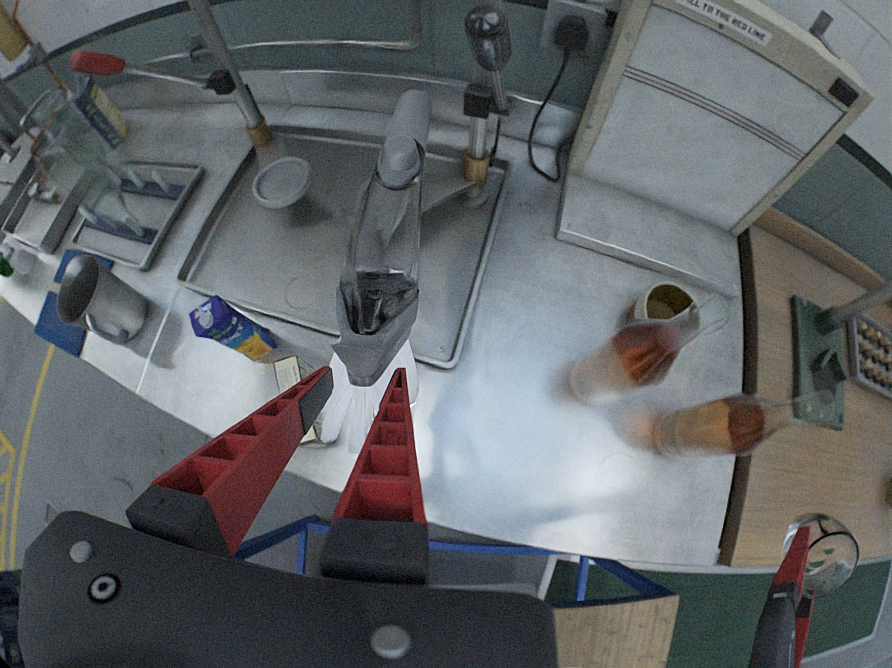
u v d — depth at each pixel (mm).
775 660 114
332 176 631
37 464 1167
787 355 541
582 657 527
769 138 378
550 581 1148
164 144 694
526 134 660
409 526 73
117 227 593
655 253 565
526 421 509
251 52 615
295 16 523
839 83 236
